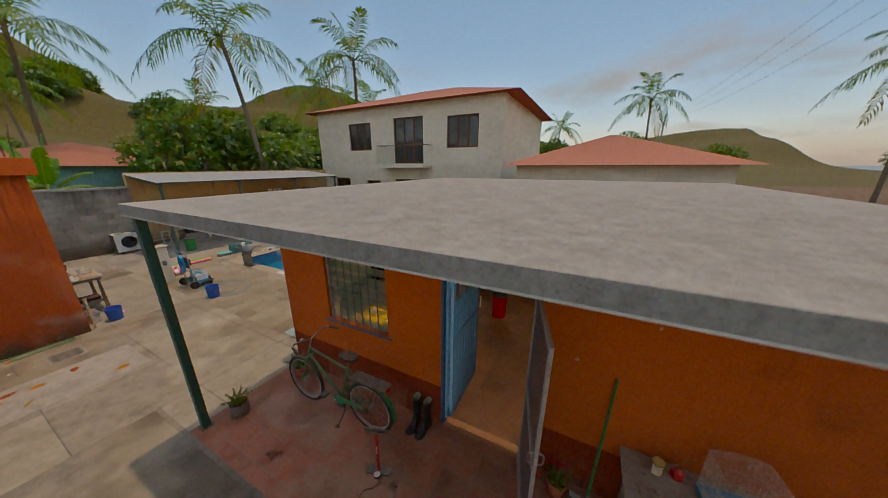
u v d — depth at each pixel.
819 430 1.836
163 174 10.990
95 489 2.782
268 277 8.066
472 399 3.847
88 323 5.401
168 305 2.944
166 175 10.765
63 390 4.006
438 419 3.484
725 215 1.944
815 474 1.907
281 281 7.786
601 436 2.422
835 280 0.846
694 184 5.103
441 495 2.727
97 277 6.042
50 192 8.927
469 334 3.846
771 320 0.711
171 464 3.014
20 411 3.663
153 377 4.255
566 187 4.446
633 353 2.234
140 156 12.046
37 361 4.608
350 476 2.895
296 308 4.281
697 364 2.052
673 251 1.133
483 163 13.154
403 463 3.021
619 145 9.472
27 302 4.765
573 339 2.428
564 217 1.878
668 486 2.158
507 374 4.306
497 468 2.970
